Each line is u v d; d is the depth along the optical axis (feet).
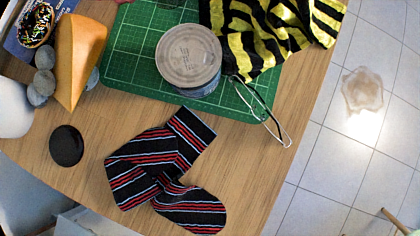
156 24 1.725
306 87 1.716
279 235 4.572
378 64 4.721
